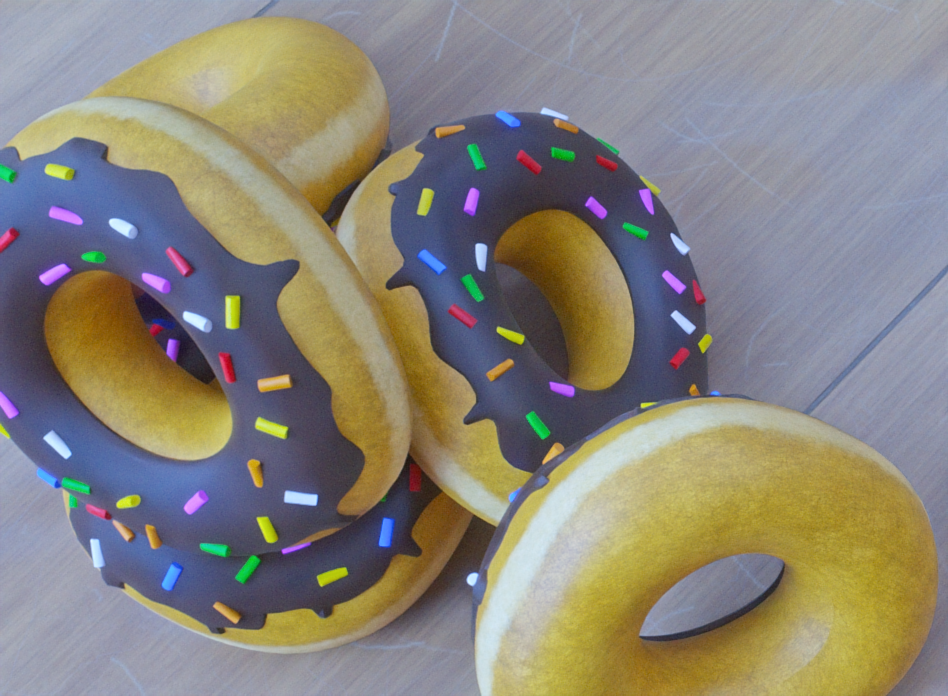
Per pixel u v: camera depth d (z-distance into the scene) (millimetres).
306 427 421
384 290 455
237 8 574
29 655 500
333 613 476
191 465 440
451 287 454
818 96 565
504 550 438
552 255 503
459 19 574
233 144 423
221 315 412
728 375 531
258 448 426
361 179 488
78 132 416
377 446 433
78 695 496
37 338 434
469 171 471
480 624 441
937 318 539
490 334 454
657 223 512
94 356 446
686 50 571
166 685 497
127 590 481
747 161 557
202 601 468
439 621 504
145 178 410
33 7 574
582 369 498
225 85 520
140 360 455
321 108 476
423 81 566
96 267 421
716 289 541
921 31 574
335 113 478
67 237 415
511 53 569
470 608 506
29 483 517
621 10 576
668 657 463
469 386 452
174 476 441
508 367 453
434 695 497
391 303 454
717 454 428
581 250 504
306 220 424
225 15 573
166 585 467
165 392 454
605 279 505
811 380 531
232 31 526
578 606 426
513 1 576
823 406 528
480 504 462
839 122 562
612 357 495
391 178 469
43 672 498
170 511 441
